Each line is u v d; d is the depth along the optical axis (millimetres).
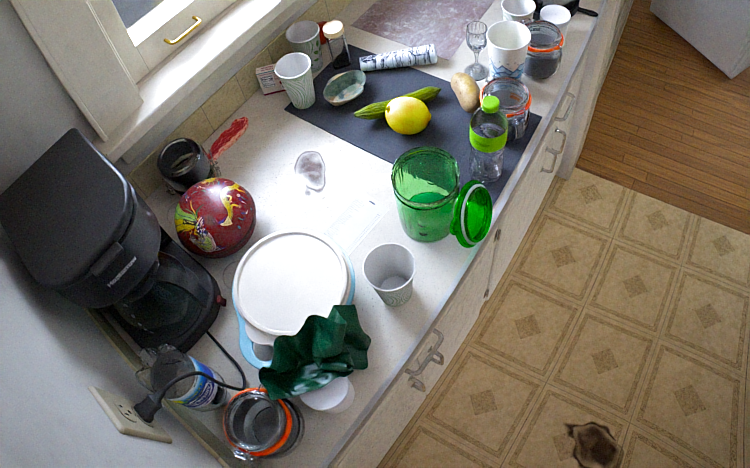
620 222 1667
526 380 1311
